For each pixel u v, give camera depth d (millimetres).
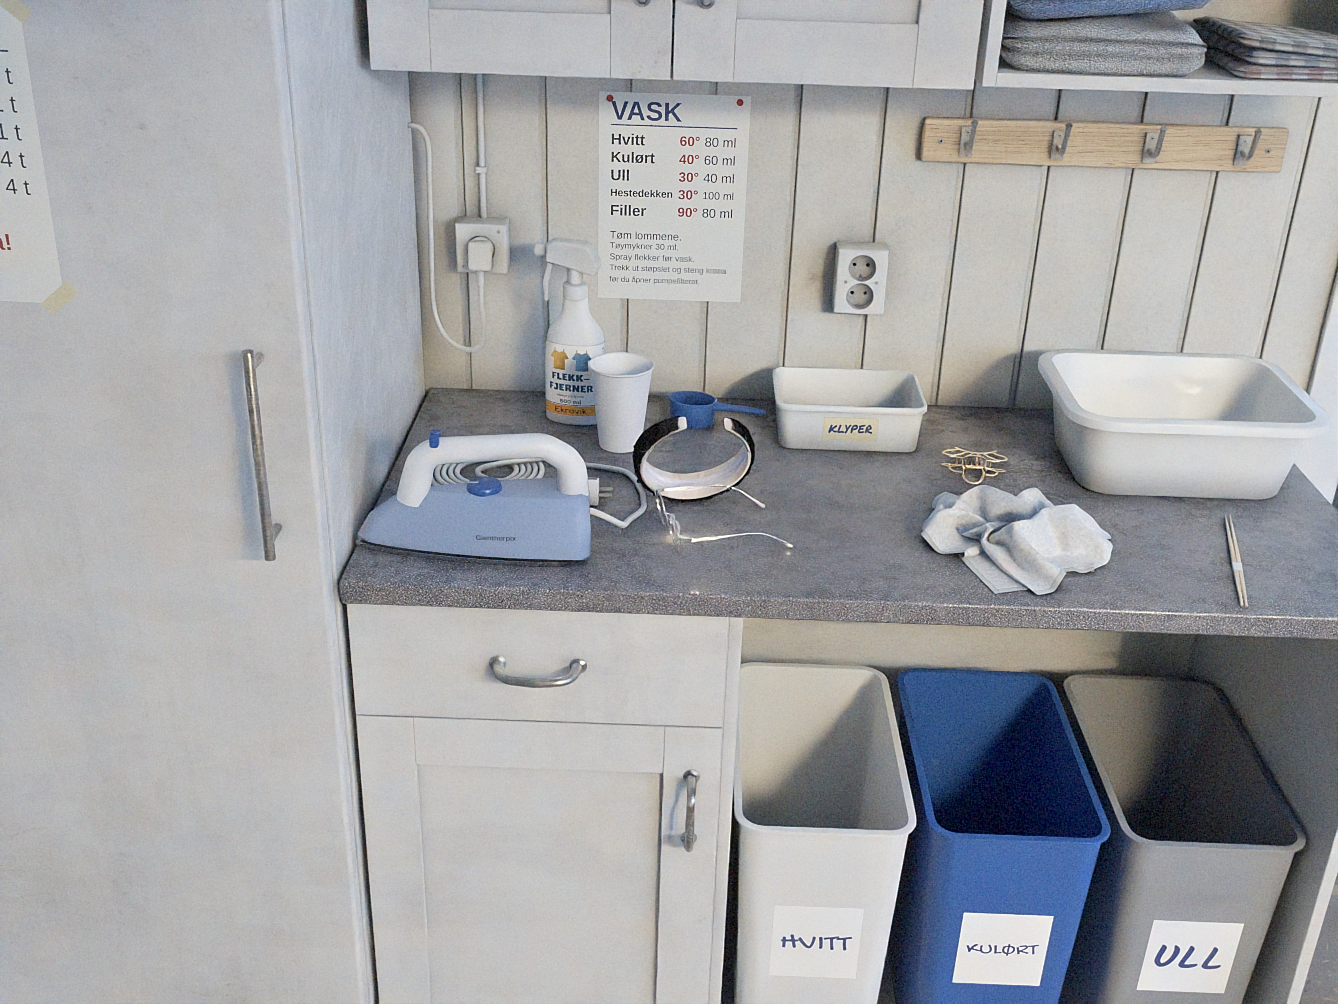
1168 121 1960
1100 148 1960
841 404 2097
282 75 1356
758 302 2086
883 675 2171
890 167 1995
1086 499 1868
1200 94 1943
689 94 1956
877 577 1662
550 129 1982
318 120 1484
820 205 2021
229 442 1519
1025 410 2139
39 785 1726
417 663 1686
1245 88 1665
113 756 1704
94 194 1404
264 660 1640
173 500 1551
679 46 1620
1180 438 1826
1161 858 1853
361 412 1727
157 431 1515
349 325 1650
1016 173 1995
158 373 1486
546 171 2017
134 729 1686
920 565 1692
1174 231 2027
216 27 1331
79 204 1408
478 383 2152
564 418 2035
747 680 2194
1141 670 2328
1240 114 1954
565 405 2025
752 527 1768
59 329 1467
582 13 1610
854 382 2083
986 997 1978
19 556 1586
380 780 1762
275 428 1511
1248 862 1852
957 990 1973
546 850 1816
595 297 2088
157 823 1748
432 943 1889
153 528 1567
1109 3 1629
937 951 1943
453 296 2092
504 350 2127
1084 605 1618
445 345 2126
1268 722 2004
